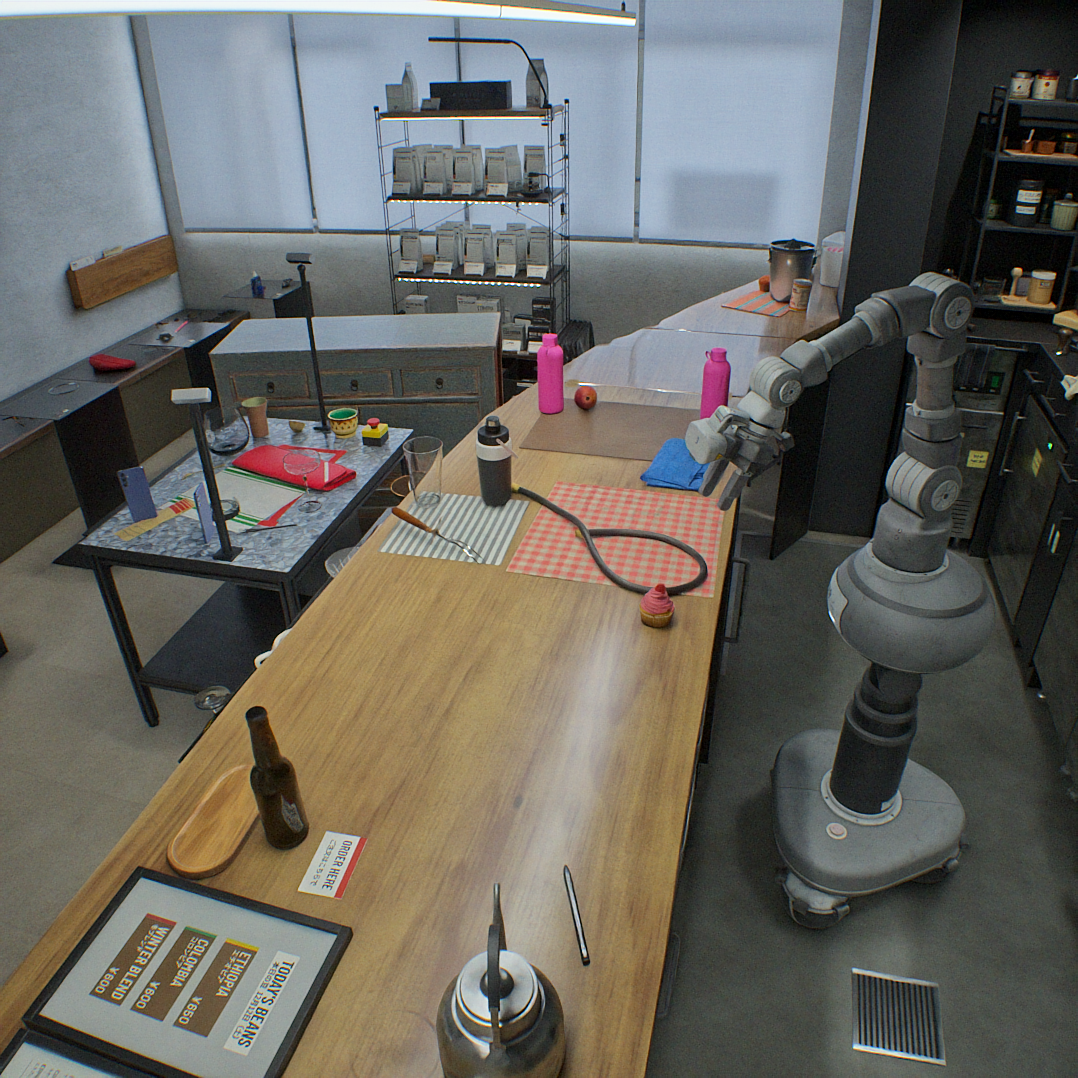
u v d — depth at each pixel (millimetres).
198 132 4604
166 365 4500
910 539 1634
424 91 4192
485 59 4042
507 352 4382
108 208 4525
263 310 5151
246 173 4657
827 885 1922
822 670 2884
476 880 1108
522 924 1051
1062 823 2284
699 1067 1767
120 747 2626
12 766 2552
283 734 1348
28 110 3896
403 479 2285
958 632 1627
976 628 1641
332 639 1558
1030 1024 1802
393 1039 925
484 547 1819
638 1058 902
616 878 1107
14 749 2616
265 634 2749
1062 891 2096
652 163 4090
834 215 4051
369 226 4632
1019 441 3106
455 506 1974
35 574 3501
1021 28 2967
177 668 2606
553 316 4205
